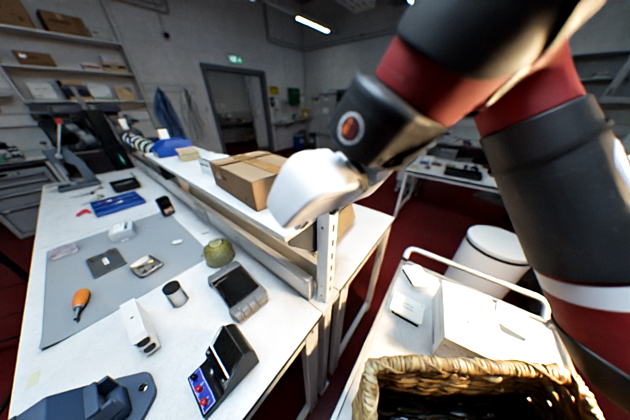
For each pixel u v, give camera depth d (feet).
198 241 2.858
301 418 2.881
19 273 3.461
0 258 3.253
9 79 6.812
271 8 14.195
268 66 15.474
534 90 0.606
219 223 2.923
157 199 3.268
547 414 1.045
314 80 18.249
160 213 3.579
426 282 2.291
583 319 0.648
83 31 7.753
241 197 1.626
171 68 10.894
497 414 1.320
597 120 0.556
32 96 7.780
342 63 15.968
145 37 9.736
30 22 6.797
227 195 1.797
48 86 7.660
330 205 0.714
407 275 2.438
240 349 1.365
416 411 1.361
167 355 1.580
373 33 13.747
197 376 1.393
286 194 0.549
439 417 1.332
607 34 8.360
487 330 1.568
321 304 1.974
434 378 1.054
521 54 0.342
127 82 9.693
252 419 3.171
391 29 13.008
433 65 0.384
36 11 7.018
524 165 0.637
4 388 3.524
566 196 0.589
